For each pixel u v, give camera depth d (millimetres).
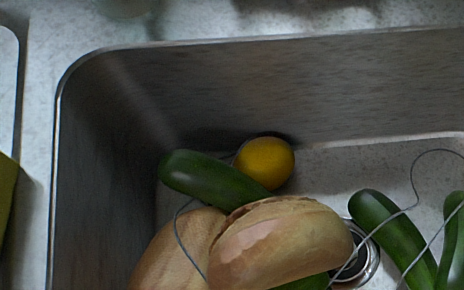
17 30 458
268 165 569
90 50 454
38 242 402
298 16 485
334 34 486
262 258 463
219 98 538
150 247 509
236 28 475
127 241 520
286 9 486
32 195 412
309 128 608
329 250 503
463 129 656
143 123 544
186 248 507
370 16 492
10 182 407
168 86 512
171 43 466
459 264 537
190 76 504
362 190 582
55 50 451
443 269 539
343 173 631
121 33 462
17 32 458
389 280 597
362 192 580
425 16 498
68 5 465
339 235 513
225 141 606
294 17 484
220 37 471
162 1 476
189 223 528
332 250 507
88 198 462
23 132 426
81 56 452
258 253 463
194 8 477
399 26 492
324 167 631
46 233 404
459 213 579
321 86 546
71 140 449
